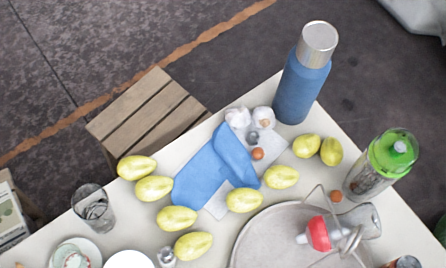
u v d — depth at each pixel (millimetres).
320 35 868
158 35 2097
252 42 2110
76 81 1978
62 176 1802
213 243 996
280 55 2089
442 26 2149
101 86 1974
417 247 1014
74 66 2008
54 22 2098
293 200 1045
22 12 2114
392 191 1066
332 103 2003
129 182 1041
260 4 2203
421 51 2149
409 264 880
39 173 1801
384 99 2027
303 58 896
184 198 1030
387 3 2177
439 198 1851
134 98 1442
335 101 2008
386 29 2189
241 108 1048
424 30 2139
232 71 2040
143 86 1461
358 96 2026
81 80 1981
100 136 1384
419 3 2065
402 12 2133
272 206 1016
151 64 2032
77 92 1957
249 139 1079
